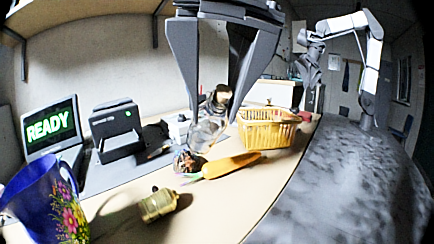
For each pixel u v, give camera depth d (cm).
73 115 29.9
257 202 19.3
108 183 22.1
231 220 16.8
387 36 84.3
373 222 6.9
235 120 52.5
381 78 138.2
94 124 24.6
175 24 6.5
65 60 33.7
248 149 32.7
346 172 17.2
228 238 14.3
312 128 46.1
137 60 61.0
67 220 6.6
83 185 19.9
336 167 19.3
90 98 48.4
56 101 25.0
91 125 24.1
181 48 7.6
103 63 49.0
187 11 9.7
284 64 188.4
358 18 20.9
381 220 6.1
